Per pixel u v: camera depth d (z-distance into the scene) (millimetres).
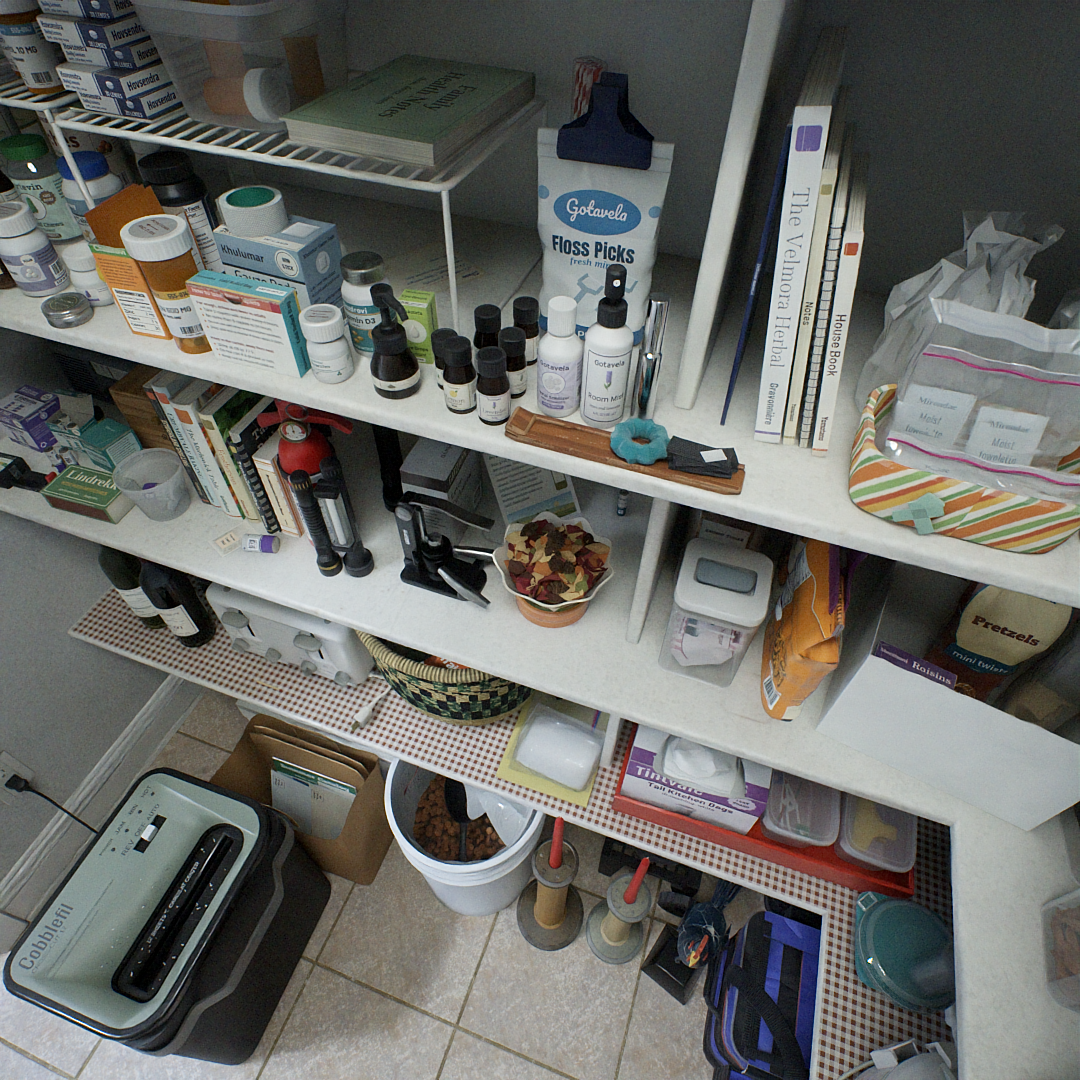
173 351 654
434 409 605
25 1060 1315
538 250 807
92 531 1019
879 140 659
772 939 1247
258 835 1155
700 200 755
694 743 1057
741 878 1103
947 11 577
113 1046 1333
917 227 701
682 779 1046
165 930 1071
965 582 767
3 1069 1305
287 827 1232
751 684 875
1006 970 670
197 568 978
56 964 1023
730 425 600
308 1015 1376
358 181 880
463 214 863
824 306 490
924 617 830
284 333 594
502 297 734
